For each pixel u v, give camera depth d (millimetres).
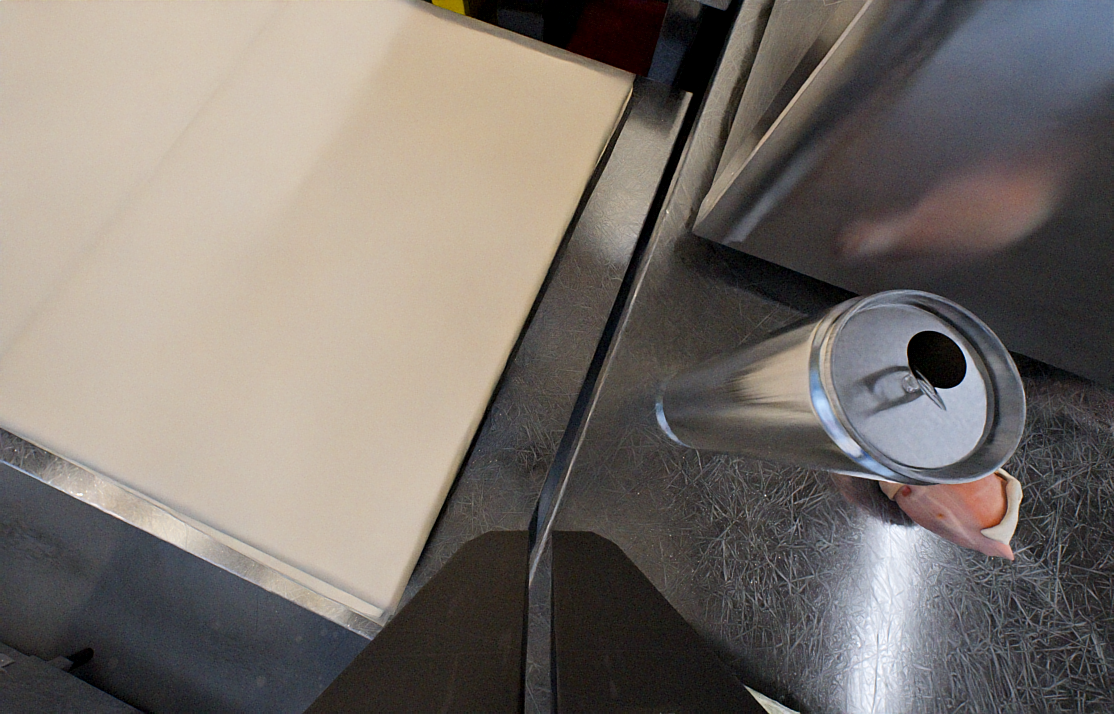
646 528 238
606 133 420
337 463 330
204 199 390
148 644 973
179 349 352
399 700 50
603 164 427
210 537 330
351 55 439
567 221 392
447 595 69
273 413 339
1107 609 232
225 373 347
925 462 103
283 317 361
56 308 359
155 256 374
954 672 222
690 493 243
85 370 345
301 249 379
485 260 380
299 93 424
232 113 416
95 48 434
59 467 342
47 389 341
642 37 614
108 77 425
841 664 222
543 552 233
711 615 227
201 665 964
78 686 813
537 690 216
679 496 243
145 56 433
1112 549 240
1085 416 261
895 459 104
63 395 340
